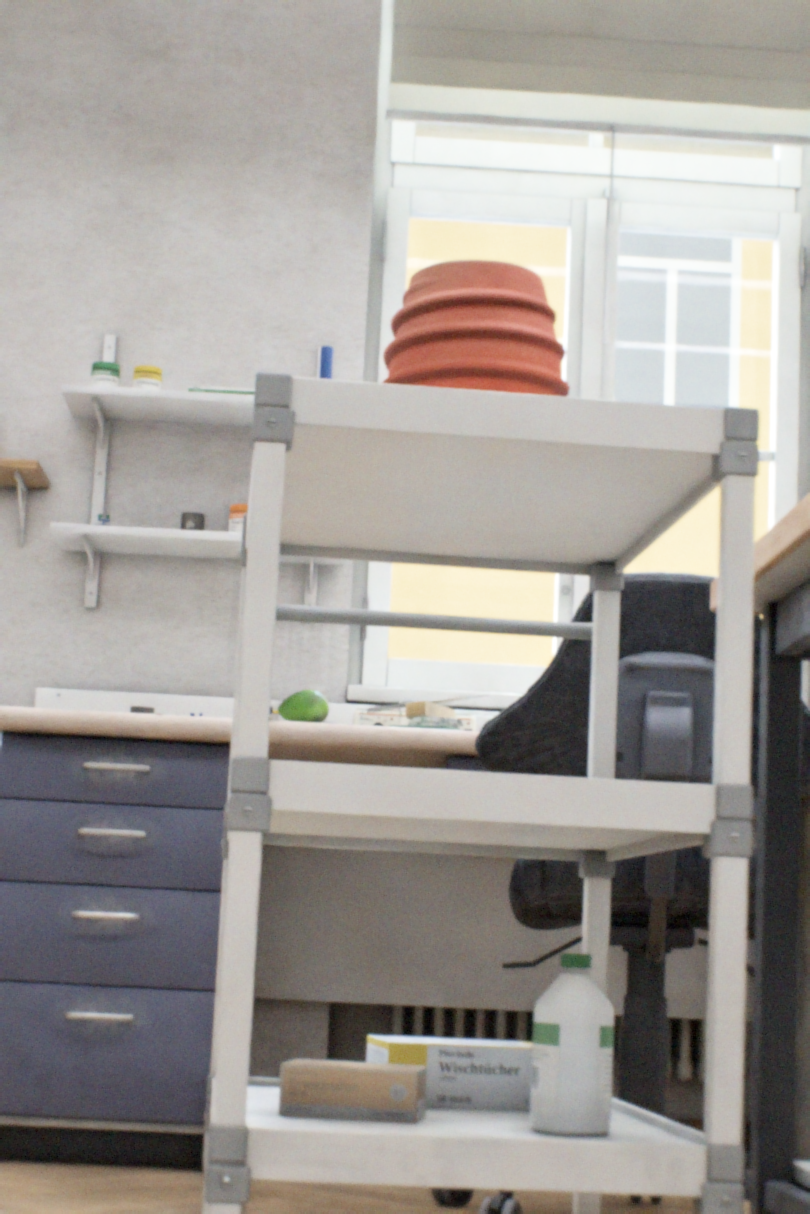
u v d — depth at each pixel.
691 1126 4.509
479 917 4.290
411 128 4.990
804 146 4.746
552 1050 1.711
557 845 2.116
